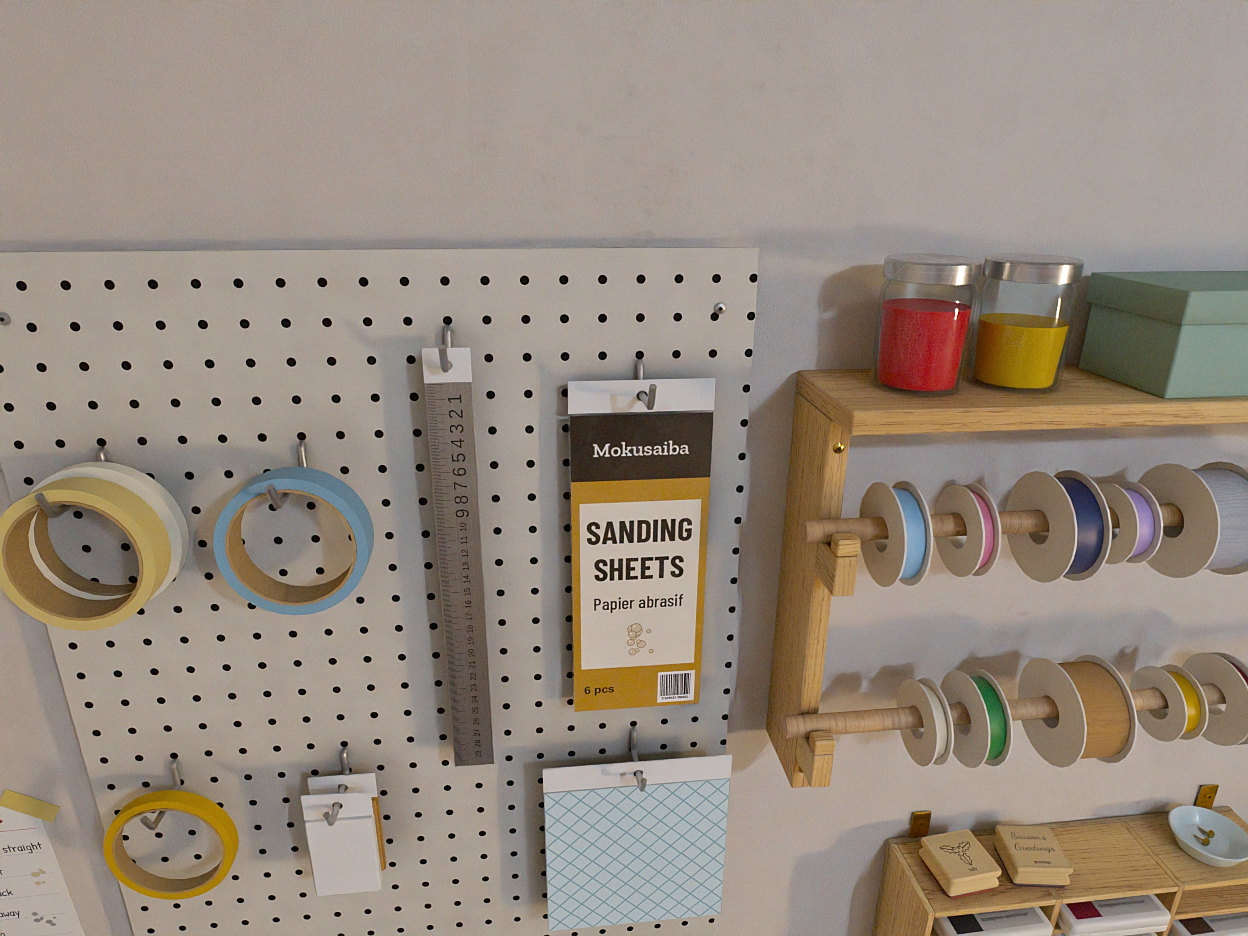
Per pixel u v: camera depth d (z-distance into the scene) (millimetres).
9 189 493
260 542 567
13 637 595
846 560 529
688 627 611
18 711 617
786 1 507
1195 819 780
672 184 538
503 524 584
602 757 667
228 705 609
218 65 483
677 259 532
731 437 581
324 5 479
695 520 581
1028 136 554
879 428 498
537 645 622
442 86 501
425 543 582
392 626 602
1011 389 544
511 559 594
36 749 630
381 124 505
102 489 491
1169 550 579
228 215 513
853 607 673
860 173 550
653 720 660
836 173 548
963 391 538
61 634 573
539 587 605
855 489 634
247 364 523
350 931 702
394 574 587
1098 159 565
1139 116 558
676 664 621
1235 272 586
